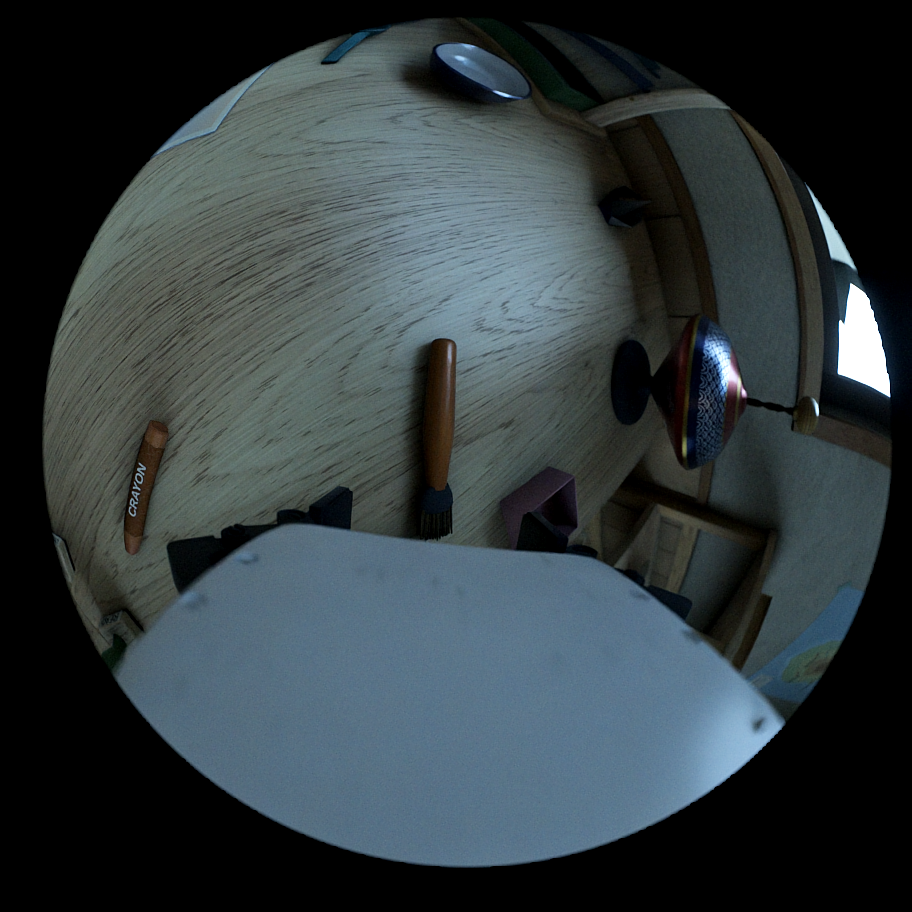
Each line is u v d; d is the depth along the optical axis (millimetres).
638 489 598
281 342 122
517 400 215
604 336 265
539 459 243
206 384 103
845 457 151
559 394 241
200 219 72
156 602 87
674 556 591
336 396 145
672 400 212
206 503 111
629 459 349
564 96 134
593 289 243
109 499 68
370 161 114
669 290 333
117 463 72
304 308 124
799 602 256
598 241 237
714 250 237
